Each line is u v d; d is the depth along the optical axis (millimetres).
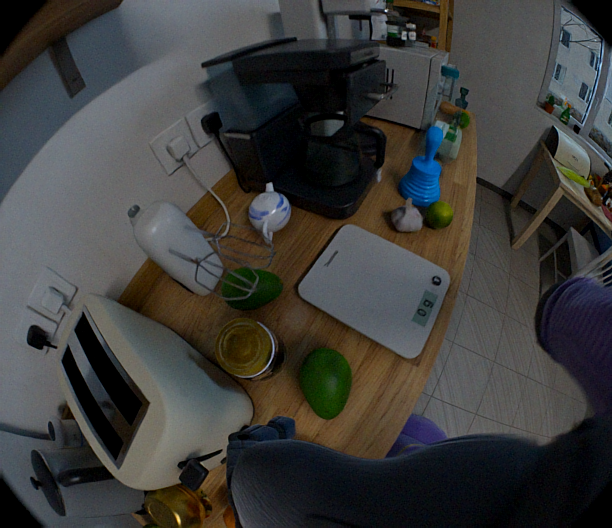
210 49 286
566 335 76
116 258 344
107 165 257
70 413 246
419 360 306
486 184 1624
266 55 210
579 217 1025
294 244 437
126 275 379
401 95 536
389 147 572
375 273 369
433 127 340
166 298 411
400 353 301
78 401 135
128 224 345
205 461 180
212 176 484
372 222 443
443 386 986
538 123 861
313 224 456
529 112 858
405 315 328
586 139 596
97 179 251
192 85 312
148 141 306
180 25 199
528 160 1155
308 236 443
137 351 171
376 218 447
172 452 130
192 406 165
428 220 406
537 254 1257
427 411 936
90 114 182
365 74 231
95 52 117
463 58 894
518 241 1231
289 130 435
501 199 1570
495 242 1367
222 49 306
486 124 1214
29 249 165
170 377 172
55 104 115
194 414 161
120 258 353
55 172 173
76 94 138
